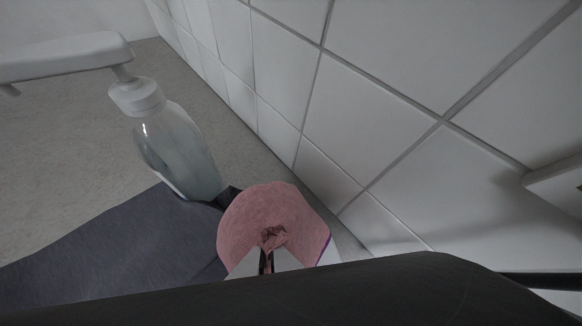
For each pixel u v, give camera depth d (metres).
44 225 0.222
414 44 0.095
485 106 0.087
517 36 0.070
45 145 0.284
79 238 0.214
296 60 0.165
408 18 0.091
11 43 0.373
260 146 0.330
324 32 0.132
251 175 0.293
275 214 0.147
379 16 0.100
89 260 0.203
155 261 0.197
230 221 0.148
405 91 0.110
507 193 0.098
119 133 0.312
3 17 0.349
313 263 0.198
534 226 0.096
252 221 0.143
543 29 0.066
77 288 0.189
